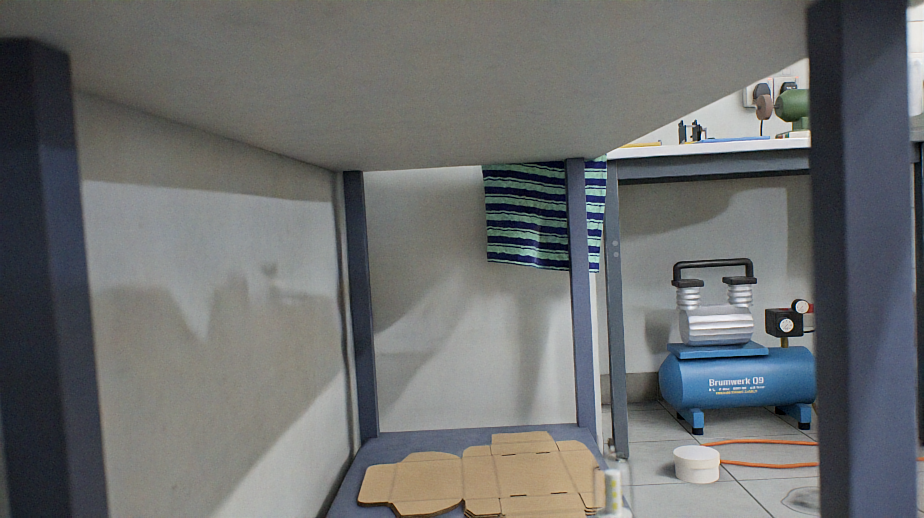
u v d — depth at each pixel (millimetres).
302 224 1264
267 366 1012
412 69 540
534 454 1385
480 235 1674
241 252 927
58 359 408
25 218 403
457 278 1681
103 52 439
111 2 346
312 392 1269
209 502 776
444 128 906
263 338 1001
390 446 1512
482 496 1193
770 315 2011
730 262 1998
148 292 660
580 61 545
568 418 1696
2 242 404
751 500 1507
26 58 398
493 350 1690
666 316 2298
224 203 874
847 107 390
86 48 427
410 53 487
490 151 1270
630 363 2309
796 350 1991
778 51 549
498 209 1596
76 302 428
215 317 824
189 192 768
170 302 706
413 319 1689
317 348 1326
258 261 997
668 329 2300
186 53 453
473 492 1212
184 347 733
